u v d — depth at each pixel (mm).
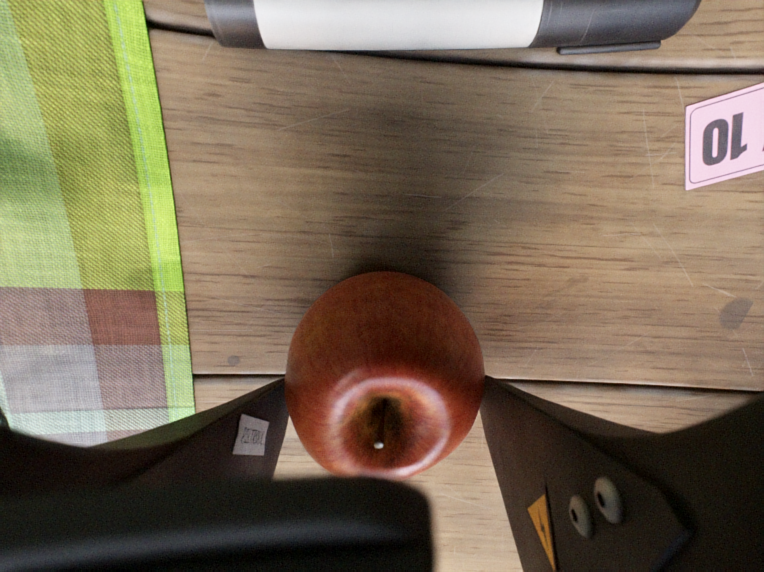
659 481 59
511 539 209
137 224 147
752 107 149
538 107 144
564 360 178
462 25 121
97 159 140
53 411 168
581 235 160
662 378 184
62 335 159
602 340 176
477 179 151
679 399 188
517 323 171
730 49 143
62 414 169
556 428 87
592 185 154
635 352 179
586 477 76
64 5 127
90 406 169
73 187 142
